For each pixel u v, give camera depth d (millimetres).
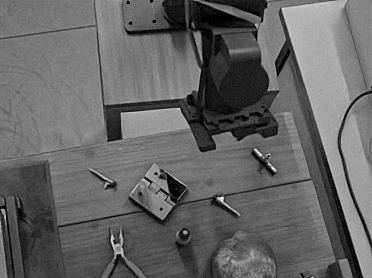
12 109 1931
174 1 915
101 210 931
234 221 943
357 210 1132
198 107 776
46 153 954
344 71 1236
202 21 696
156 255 914
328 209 1313
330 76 1229
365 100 1217
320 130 1186
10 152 1882
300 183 974
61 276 890
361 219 1127
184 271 910
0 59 1986
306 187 973
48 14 2059
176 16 1001
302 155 991
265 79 664
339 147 1171
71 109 1948
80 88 1976
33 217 916
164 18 1025
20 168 940
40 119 1928
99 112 1953
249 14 679
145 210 938
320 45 1252
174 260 914
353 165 1166
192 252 921
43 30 2037
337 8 1286
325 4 1287
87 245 910
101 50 1005
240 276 856
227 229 938
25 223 912
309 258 934
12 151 1883
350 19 1259
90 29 2054
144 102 982
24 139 1900
